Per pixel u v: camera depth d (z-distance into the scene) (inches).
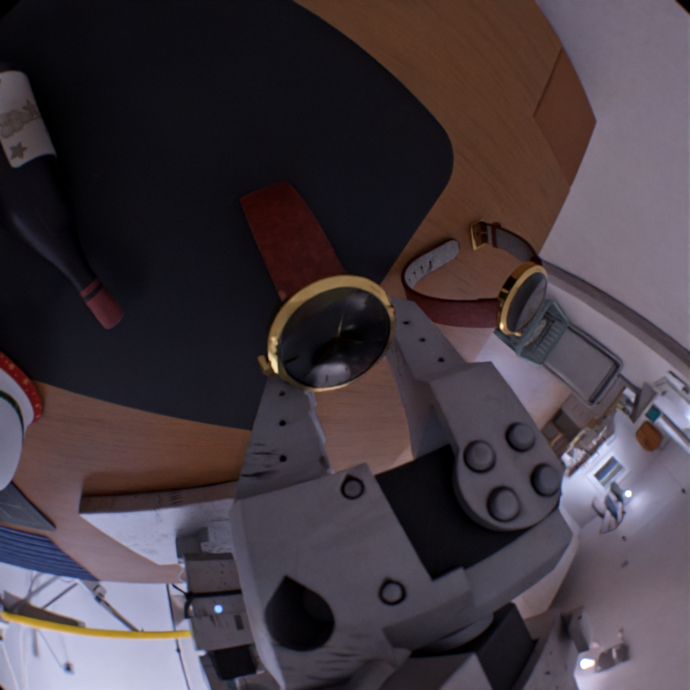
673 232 8.26
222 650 4.12
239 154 3.01
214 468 6.87
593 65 2.91
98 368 3.77
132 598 41.68
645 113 2.93
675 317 15.57
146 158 2.45
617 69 2.36
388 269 5.22
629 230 12.74
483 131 4.06
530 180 5.23
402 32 2.41
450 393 2.07
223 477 7.28
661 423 81.97
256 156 3.12
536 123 4.20
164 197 2.91
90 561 7.93
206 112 2.43
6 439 2.11
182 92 2.10
